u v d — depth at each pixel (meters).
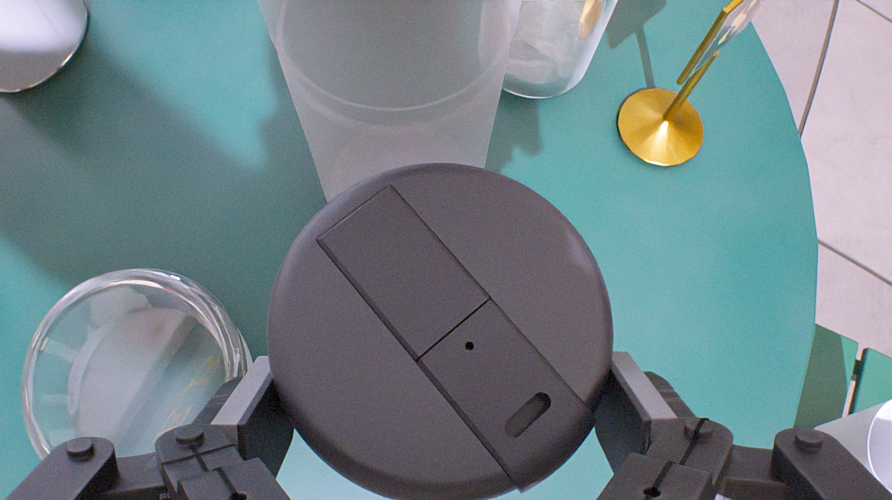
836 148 1.171
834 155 1.166
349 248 0.145
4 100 0.337
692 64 0.260
